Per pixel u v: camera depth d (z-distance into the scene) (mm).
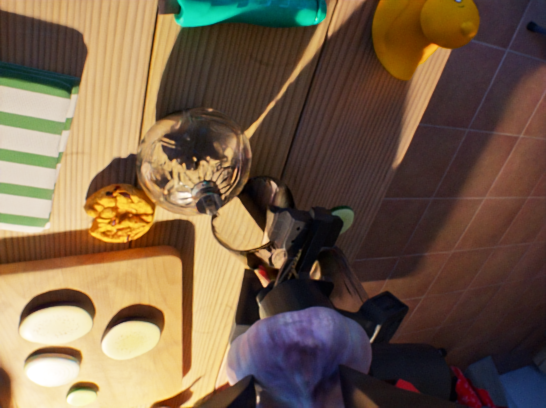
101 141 407
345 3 405
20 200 396
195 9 334
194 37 378
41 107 352
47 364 527
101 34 349
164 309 550
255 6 350
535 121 1988
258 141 468
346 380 147
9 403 596
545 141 2111
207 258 547
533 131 2028
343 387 154
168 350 606
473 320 3113
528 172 2219
